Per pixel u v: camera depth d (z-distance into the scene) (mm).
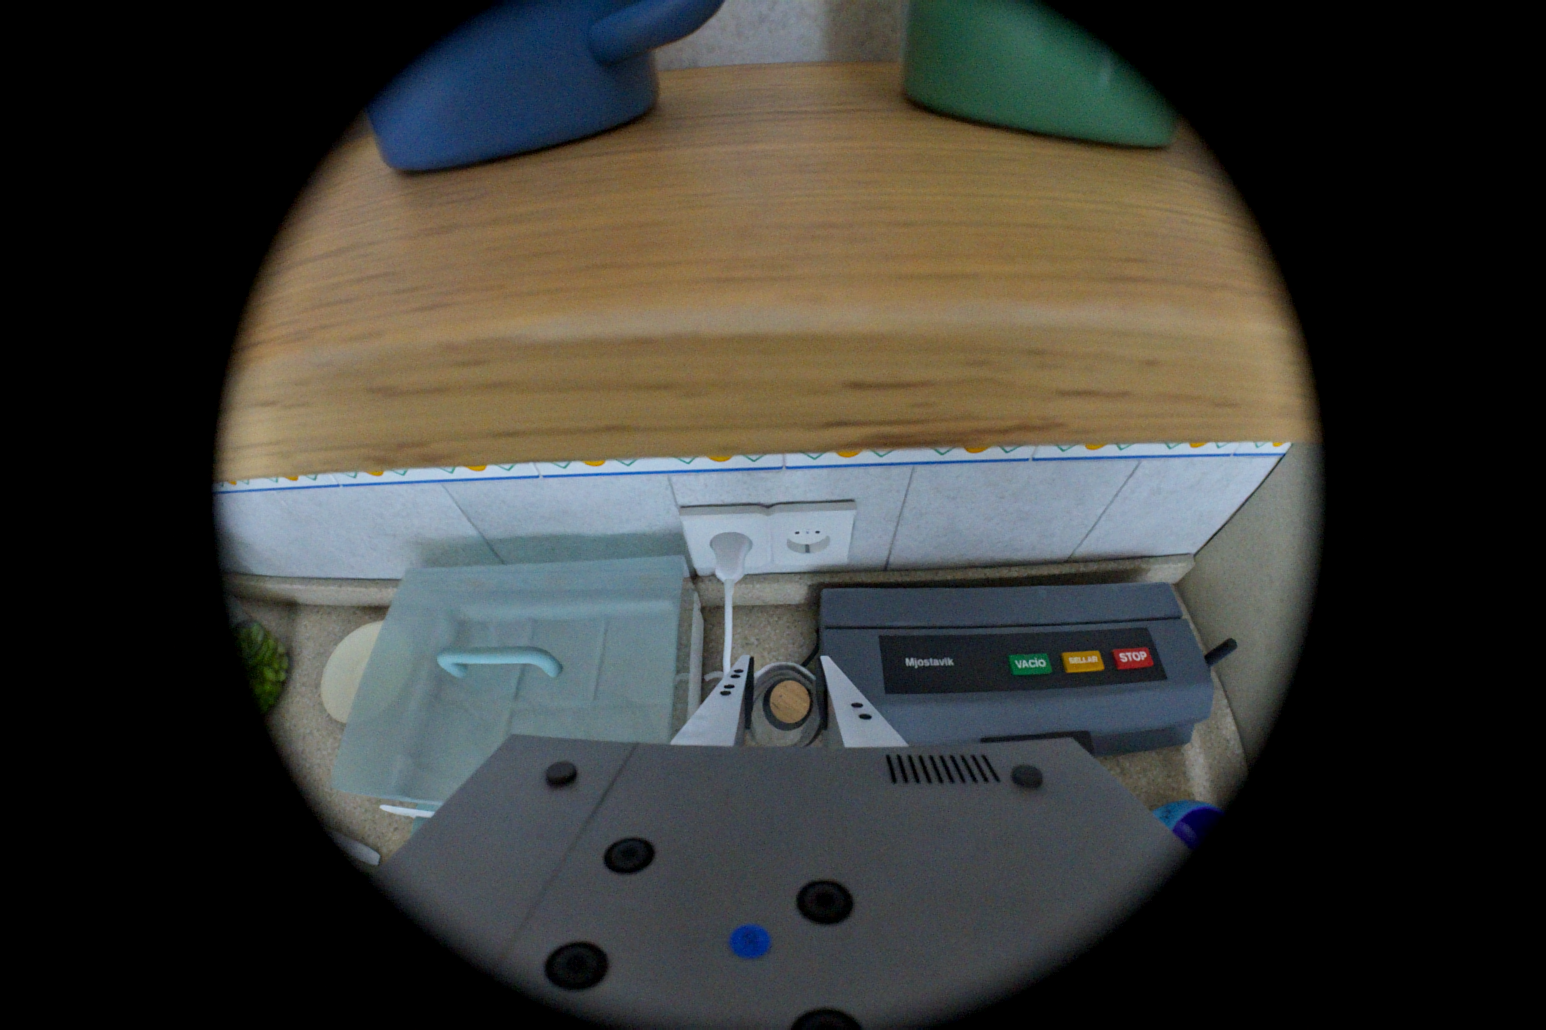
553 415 58
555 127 96
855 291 50
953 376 54
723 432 61
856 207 66
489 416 58
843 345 51
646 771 94
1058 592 449
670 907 62
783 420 59
